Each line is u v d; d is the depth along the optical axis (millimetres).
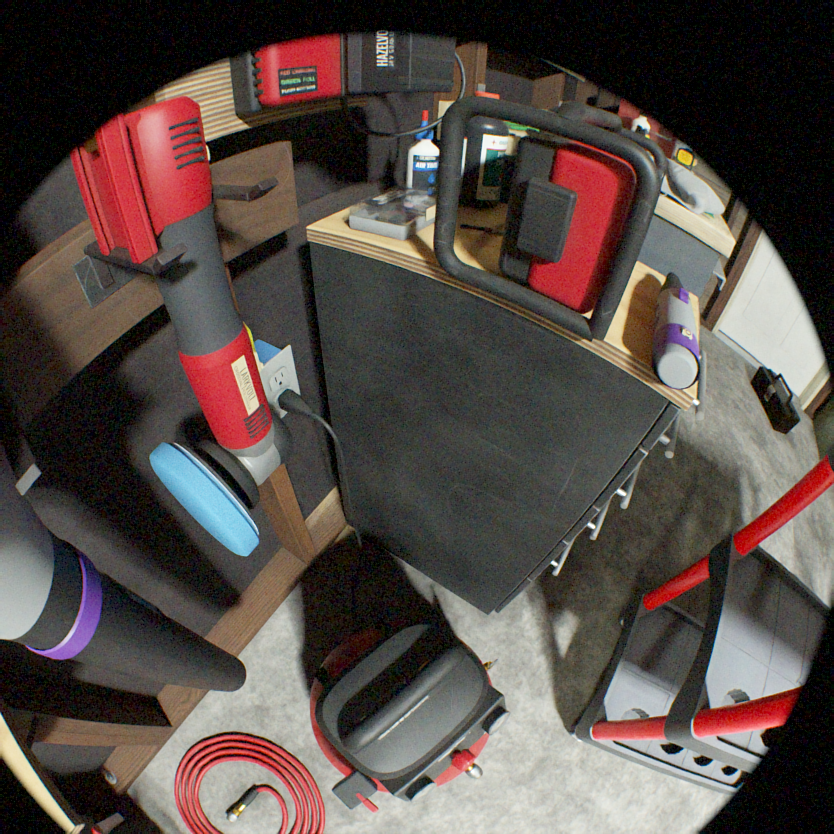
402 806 775
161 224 176
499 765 823
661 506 1186
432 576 1023
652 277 402
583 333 310
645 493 1211
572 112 165
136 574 619
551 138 219
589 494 479
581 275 281
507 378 434
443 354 467
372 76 207
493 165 399
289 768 810
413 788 532
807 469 1300
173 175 153
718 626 471
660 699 740
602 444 410
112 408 431
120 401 438
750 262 1276
